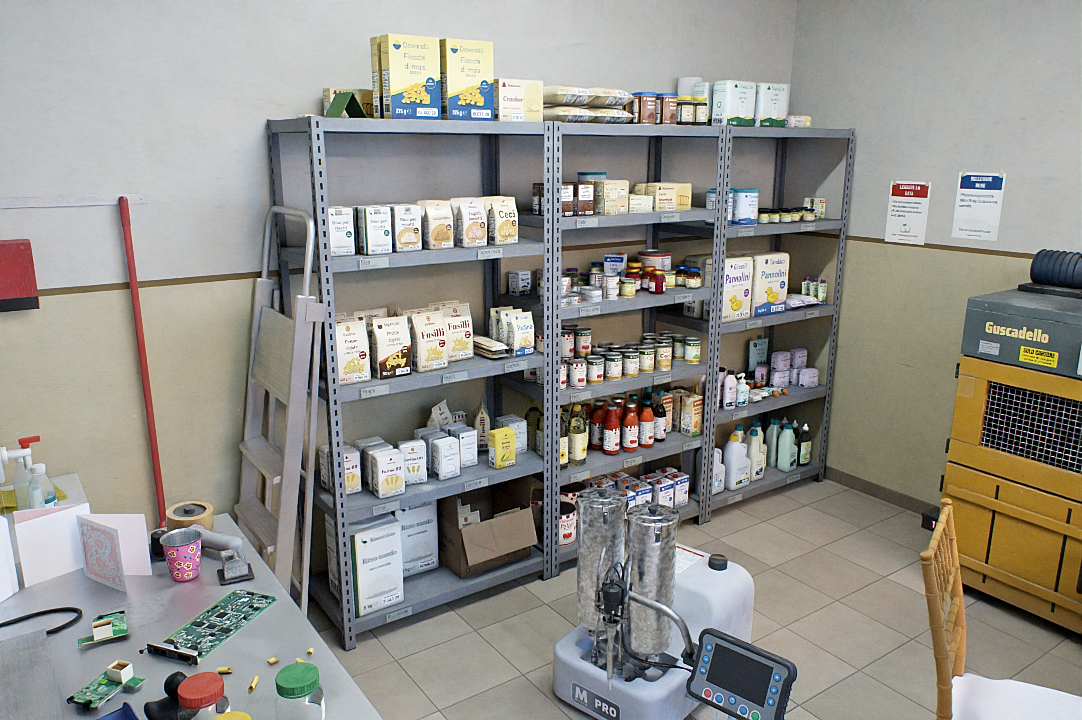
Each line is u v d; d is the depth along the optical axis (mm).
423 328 3008
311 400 2724
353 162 3135
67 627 1593
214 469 3069
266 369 2896
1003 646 3064
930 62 3801
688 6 3922
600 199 3342
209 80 2788
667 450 3799
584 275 3615
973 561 3313
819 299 4334
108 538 1705
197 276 2895
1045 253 3315
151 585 1746
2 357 2607
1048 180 3461
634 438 3713
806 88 4366
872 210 4150
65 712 1354
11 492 2571
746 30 4172
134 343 2821
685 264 3992
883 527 4022
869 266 4209
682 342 3903
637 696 2504
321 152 2593
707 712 2703
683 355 3921
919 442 4119
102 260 2713
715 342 3833
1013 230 3605
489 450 3309
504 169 3523
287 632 1578
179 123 2762
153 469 2905
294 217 3048
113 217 2706
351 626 3013
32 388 2673
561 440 3471
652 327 4163
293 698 1256
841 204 4292
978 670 2923
